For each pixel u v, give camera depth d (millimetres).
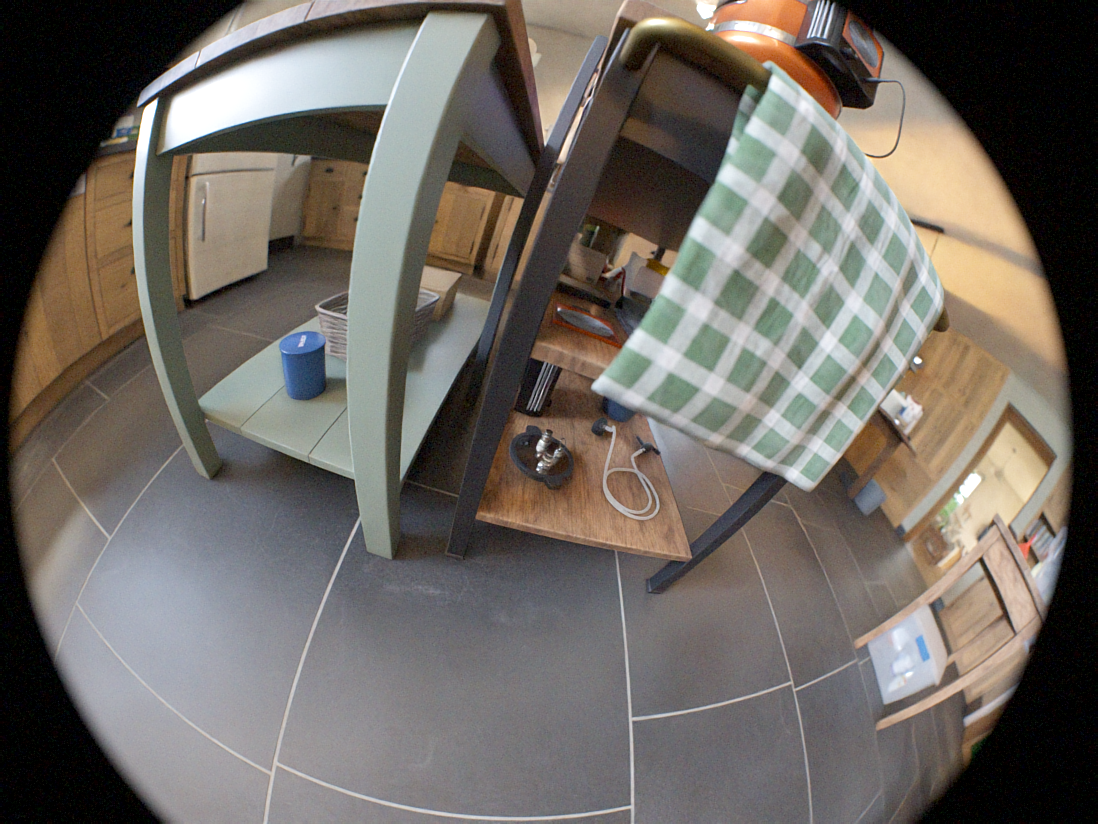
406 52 100
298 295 1217
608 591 655
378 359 282
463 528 529
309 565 460
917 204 689
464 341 962
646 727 425
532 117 319
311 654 350
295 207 1673
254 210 918
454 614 511
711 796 299
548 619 564
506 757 338
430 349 856
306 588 427
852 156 80
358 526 564
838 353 181
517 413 744
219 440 529
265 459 566
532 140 452
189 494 402
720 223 143
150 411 441
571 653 521
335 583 461
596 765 353
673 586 717
